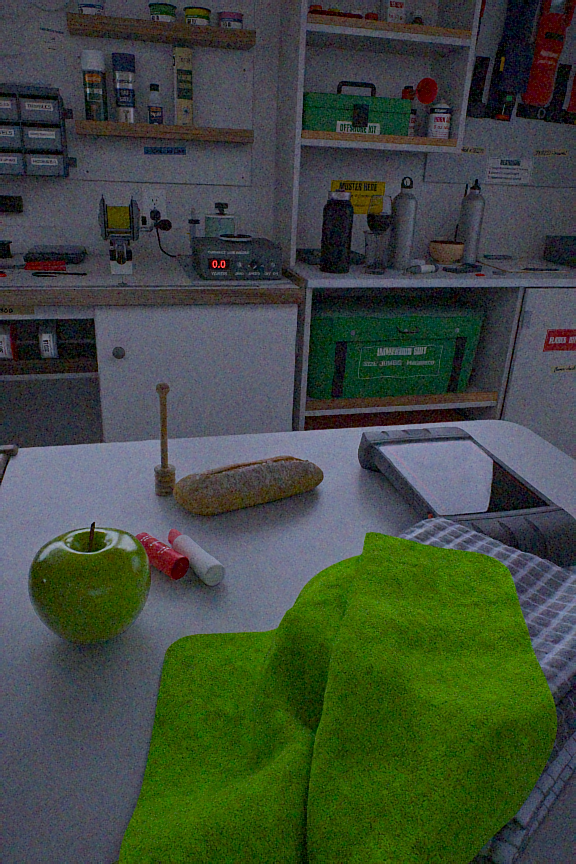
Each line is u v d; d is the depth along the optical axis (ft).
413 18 6.643
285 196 6.522
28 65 5.951
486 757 0.865
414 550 1.298
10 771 1.067
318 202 7.144
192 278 5.505
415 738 0.935
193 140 6.520
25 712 1.180
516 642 1.072
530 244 7.995
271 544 1.731
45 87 5.658
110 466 2.121
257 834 0.862
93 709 1.193
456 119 6.428
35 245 6.471
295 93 5.957
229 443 2.333
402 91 6.653
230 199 6.900
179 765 1.082
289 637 1.143
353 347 6.611
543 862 0.964
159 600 1.493
